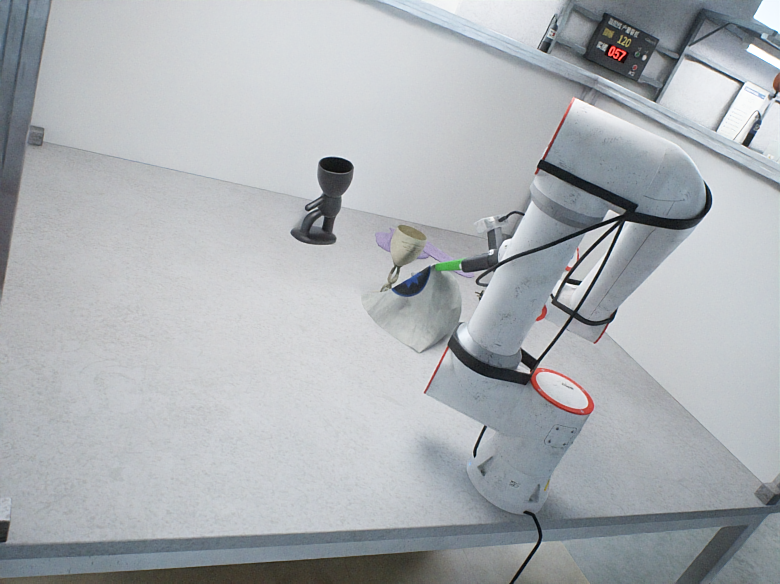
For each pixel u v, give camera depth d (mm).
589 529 1238
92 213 1457
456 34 1935
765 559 2839
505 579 1829
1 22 471
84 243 1338
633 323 1953
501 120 2151
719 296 1729
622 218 907
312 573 1603
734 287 1696
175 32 1658
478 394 1082
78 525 789
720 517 1436
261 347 1261
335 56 1840
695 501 1377
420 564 1760
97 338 1100
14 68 498
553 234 948
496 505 1119
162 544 823
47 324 1081
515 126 2183
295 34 1769
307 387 1207
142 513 839
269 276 1519
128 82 1681
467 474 1165
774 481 1505
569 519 1167
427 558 1788
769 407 1578
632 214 896
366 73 1900
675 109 3952
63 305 1140
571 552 2402
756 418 1601
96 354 1065
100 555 794
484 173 2239
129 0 1583
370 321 1518
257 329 1310
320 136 1952
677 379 1802
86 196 1514
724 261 1730
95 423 938
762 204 1661
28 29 480
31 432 880
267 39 1749
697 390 1747
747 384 1632
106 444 913
